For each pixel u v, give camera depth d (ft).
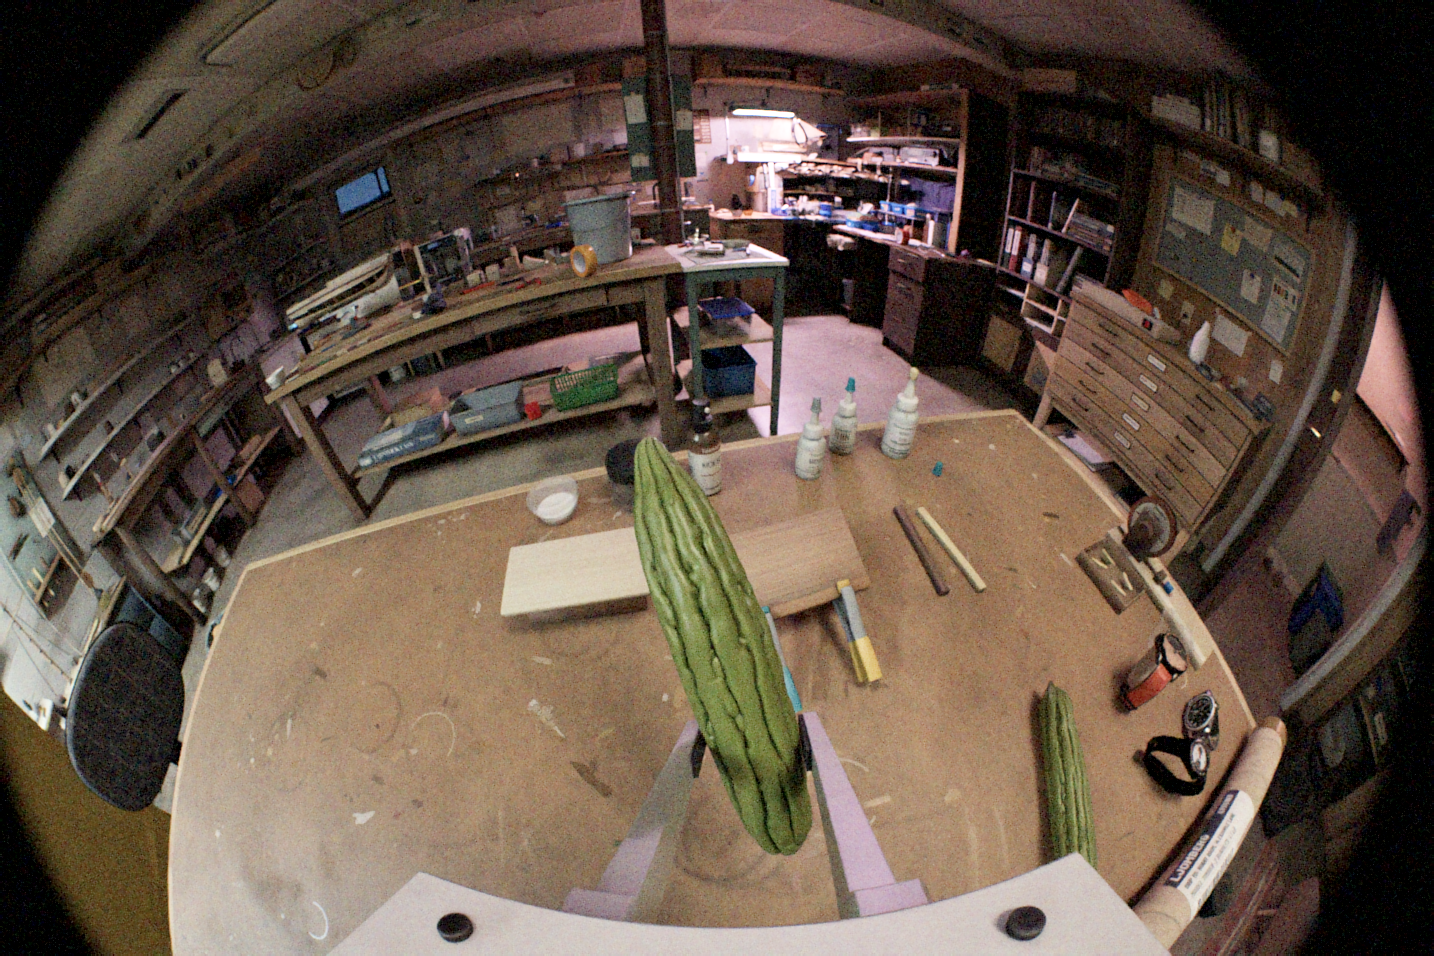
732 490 1.589
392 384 9.707
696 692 0.467
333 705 1.019
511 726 1.009
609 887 0.230
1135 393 3.391
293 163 4.745
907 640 1.110
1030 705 0.909
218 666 1.070
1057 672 0.956
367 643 1.191
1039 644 1.031
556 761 0.945
